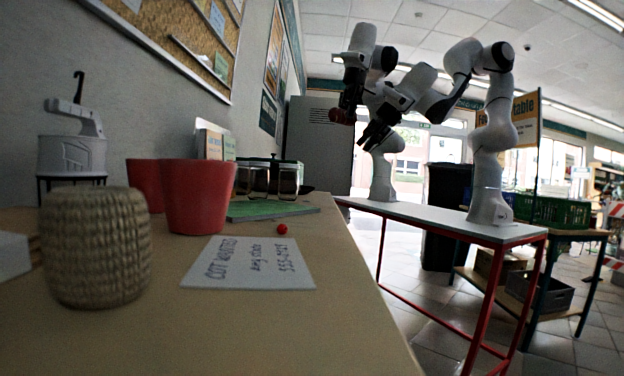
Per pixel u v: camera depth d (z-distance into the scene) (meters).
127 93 0.483
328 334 0.137
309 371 0.105
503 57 0.754
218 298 0.163
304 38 3.836
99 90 0.395
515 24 2.532
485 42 3.166
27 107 0.243
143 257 0.141
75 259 0.103
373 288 0.204
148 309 0.133
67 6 0.262
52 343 0.079
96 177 0.283
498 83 0.836
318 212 0.575
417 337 1.441
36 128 0.267
